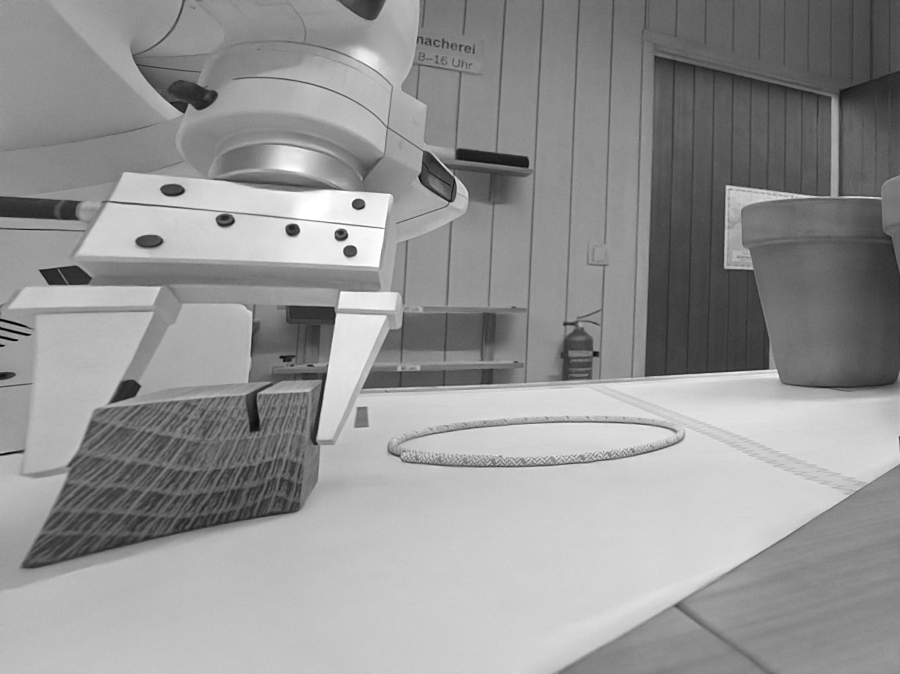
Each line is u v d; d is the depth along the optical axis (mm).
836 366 848
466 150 2713
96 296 320
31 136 537
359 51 396
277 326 2407
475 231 2809
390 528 289
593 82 3130
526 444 486
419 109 424
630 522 307
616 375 3101
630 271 3168
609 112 3164
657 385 886
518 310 2757
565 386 869
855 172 3787
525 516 313
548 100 3011
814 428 558
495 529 293
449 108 2781
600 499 345
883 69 3999
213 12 369
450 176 446
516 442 493
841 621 211
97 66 546
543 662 180
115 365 313
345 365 343
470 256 2792
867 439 510
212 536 288
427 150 434
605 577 242
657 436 522
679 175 5194
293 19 376
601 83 3150
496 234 2854
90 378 310
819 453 460
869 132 3729
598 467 417
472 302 2785
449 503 331
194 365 572
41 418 302
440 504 328
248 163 348
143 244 323
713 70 5421
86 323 317
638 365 3146
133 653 206
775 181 5679
